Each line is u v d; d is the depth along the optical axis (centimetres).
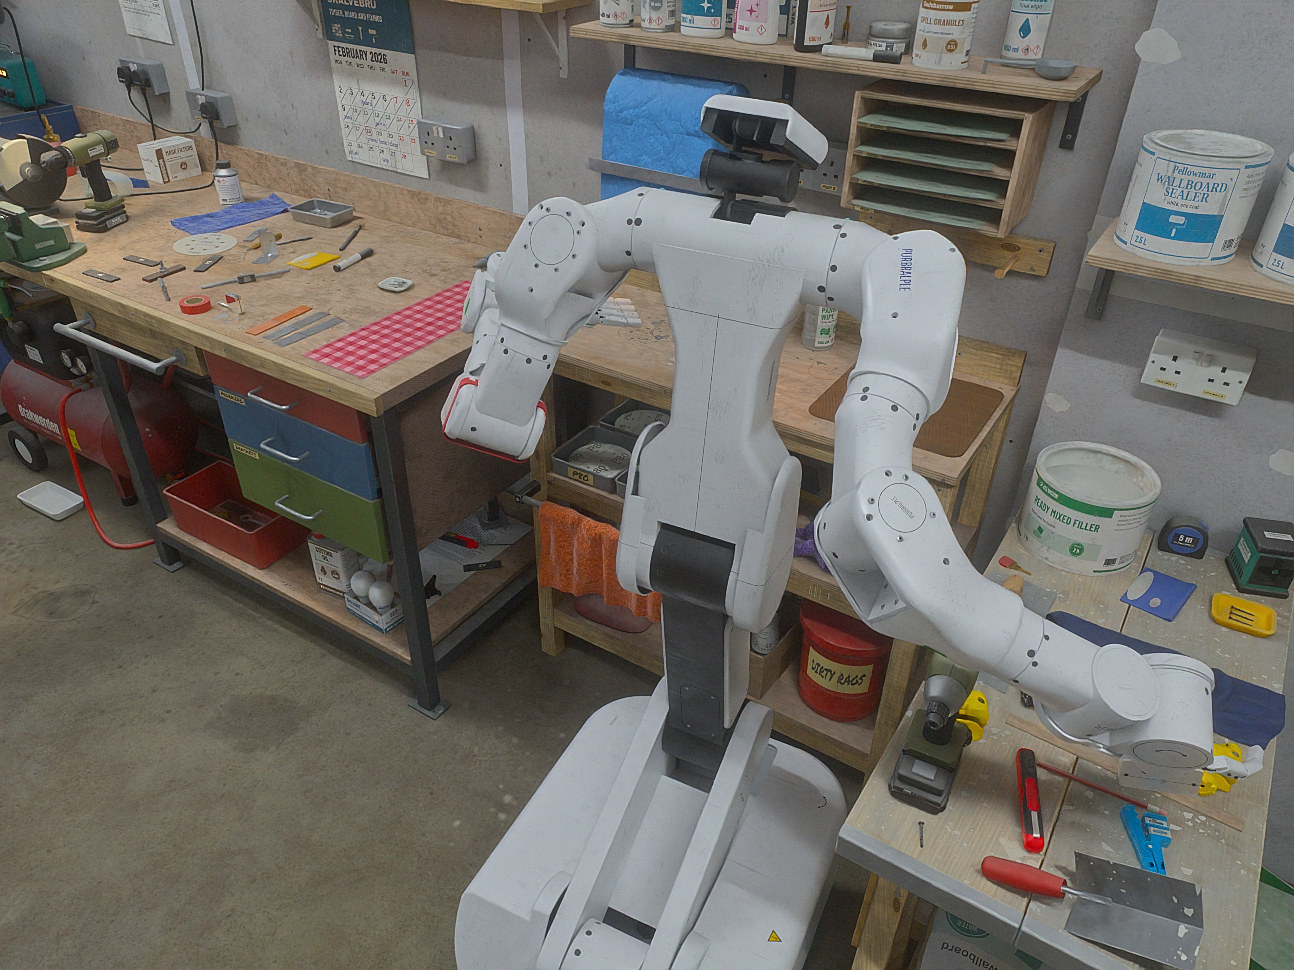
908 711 137.8
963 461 163.5
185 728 228.2
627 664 248.0
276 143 273.4
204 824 206.4
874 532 90.9
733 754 156.2
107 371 242.8
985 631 92.6
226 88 274.0
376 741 225.7
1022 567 165.8
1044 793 126.4
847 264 107.0
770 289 112.0
